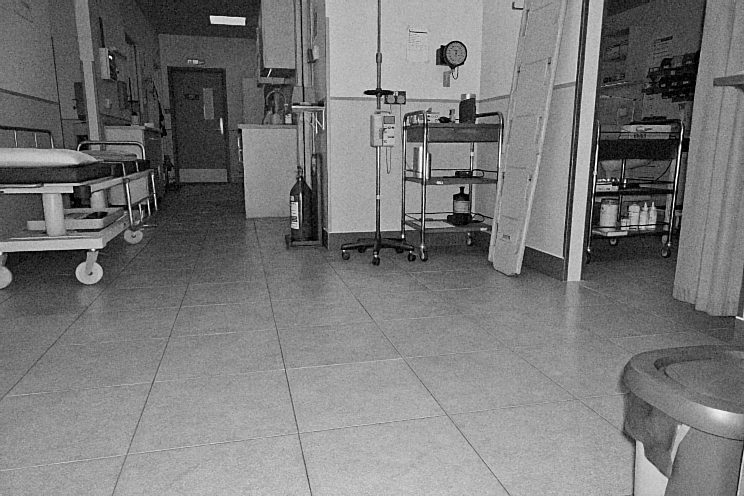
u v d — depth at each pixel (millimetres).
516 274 2968
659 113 6073
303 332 2030
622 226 3241
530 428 1342
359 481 1128
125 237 3826
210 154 10319
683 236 2093
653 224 3313
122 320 2167
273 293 2570
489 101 3539
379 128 3104
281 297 2502
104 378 1626
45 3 3874
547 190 2917
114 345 1895
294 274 2955
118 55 6061
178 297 2498
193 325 2107
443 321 2163
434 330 2056
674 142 3242
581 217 2762
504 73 3327
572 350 1859
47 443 1272
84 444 1267
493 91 3479
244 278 2862
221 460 1202
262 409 1435
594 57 2608
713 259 1926
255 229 4568
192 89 10025
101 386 1572
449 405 1460
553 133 2840
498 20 3374
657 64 6073
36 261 3270
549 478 1141
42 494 1087
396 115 3571
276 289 2642
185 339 1954
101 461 1199
